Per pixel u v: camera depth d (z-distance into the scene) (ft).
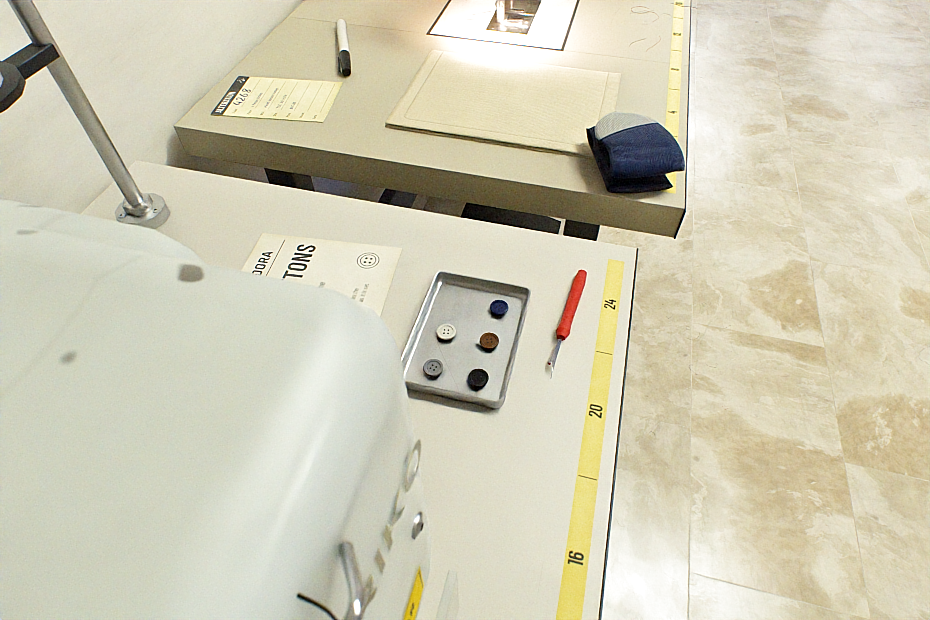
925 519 3.612
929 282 4.910
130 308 0.266
